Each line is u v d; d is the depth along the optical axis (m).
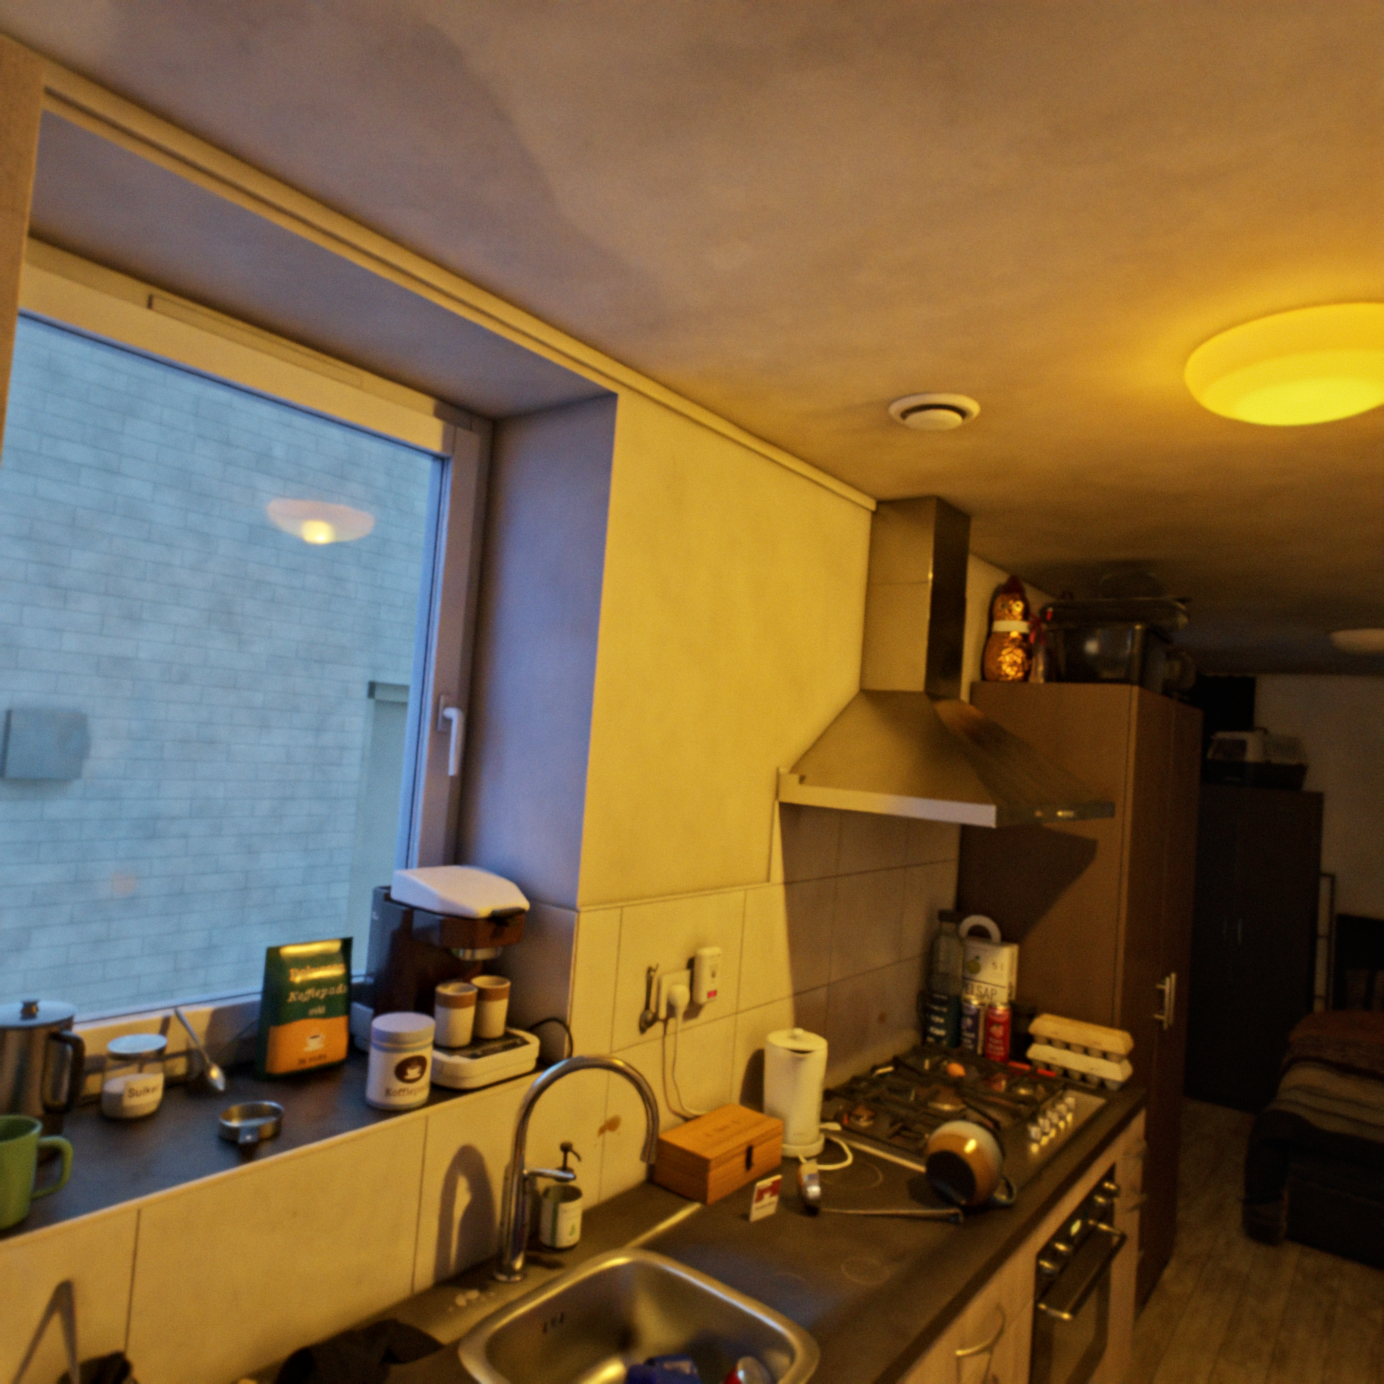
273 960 1.473
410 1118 1.373
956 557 2.454
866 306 1.378
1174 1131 3.333
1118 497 2.242
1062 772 2.456
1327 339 1.267
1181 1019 3.364
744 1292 1.459
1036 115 0.944
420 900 1.560
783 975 2.170
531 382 1.663
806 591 2.210
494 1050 1.533
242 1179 1.179
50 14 0.907
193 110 1.039
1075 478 2.121
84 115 1.011
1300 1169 3.627
